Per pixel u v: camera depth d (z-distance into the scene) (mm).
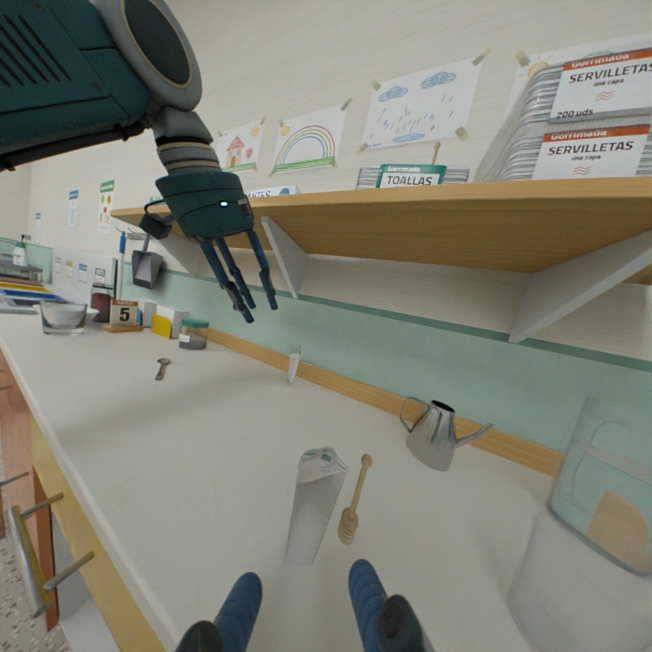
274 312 662
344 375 559
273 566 145
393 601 53
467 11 404
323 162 564
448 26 421
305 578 143
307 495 139
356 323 538
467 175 284
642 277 279
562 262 296
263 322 685
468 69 407
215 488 196
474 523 219
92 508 154
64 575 169
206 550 146
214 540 153
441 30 427
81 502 166
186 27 838
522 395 390
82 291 1383
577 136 197
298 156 601
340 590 140
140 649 150
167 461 213
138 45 120
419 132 453
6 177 2174
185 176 164
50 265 1922
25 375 292
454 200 224
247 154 692
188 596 120
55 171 1781
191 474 204
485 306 413
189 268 778
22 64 92
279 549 157
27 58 93
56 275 1685
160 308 682
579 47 332
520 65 370
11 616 429
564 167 202
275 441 286
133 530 146
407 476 274
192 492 186
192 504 176
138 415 271
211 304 805
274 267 656
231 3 713
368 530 188
